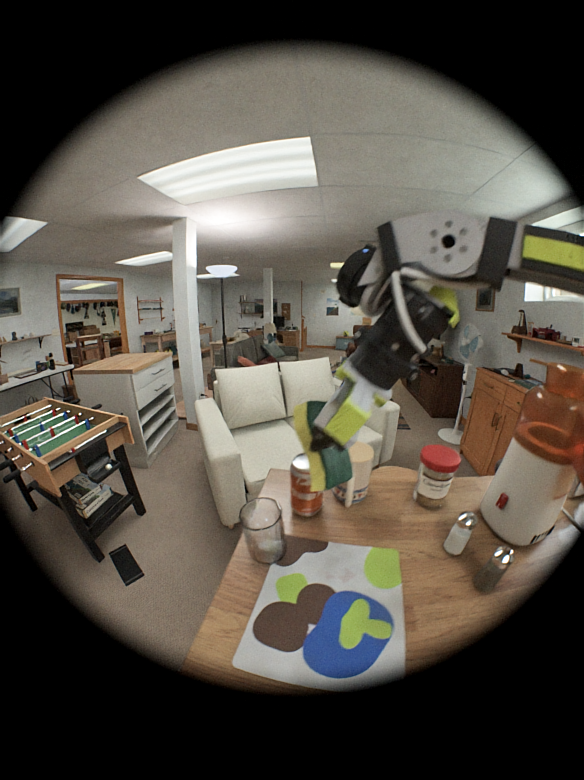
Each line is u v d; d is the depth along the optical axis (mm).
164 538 1167
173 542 1151
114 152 845
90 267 3264
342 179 1427
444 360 2778
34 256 1987
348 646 185
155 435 2134
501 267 132
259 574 297
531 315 1496
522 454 298
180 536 1204
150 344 5085
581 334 980
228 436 1261
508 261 127
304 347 7998
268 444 1524
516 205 1259
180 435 2420
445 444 2206
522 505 275
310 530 386
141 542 1102
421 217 163
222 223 2272
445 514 391
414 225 169
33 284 2265
